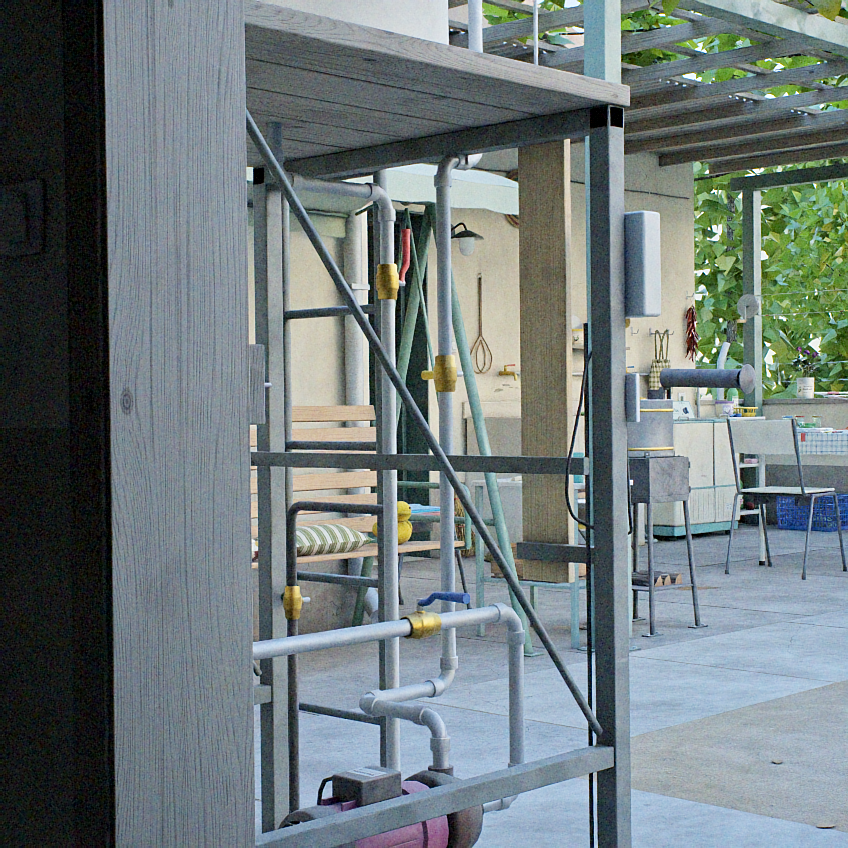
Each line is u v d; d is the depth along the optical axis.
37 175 1.851
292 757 3.213
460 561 6.887
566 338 2.793
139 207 1.784
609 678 2.675
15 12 1.877
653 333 11.000
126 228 1.771
